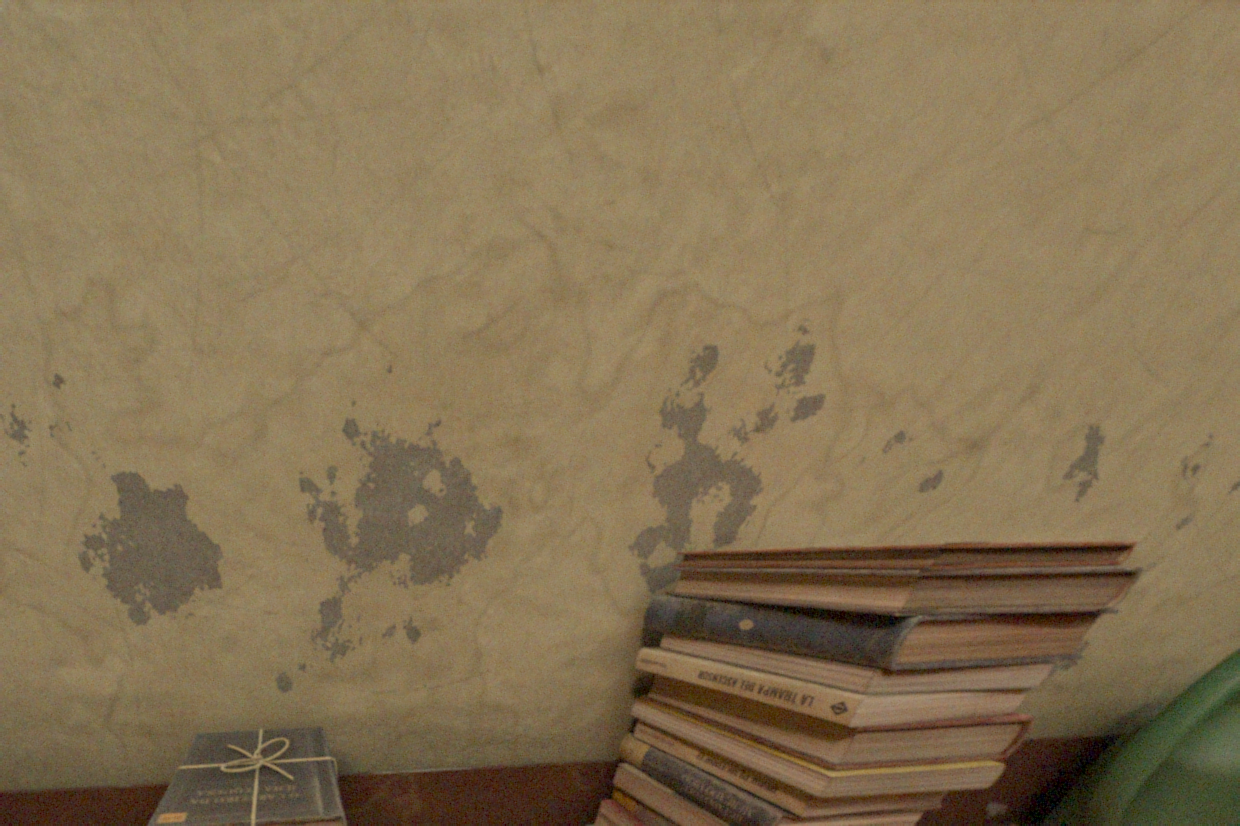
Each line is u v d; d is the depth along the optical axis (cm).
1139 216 36.5
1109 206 36.0
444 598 45.2
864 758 32.1
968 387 40.9
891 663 28.0
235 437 37.6
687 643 42.4
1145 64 32.6
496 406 38.3
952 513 46.0
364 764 53.1
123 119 29.4
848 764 32.2
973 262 36.8
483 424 38.8
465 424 38.7
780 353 38.5
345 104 29.9
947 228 35.7
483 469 40.4
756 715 37.7
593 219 33.6
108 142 29.8
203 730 49.2
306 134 30.4
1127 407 43.0
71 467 37.5
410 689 49.3
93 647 44.2
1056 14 31.1
